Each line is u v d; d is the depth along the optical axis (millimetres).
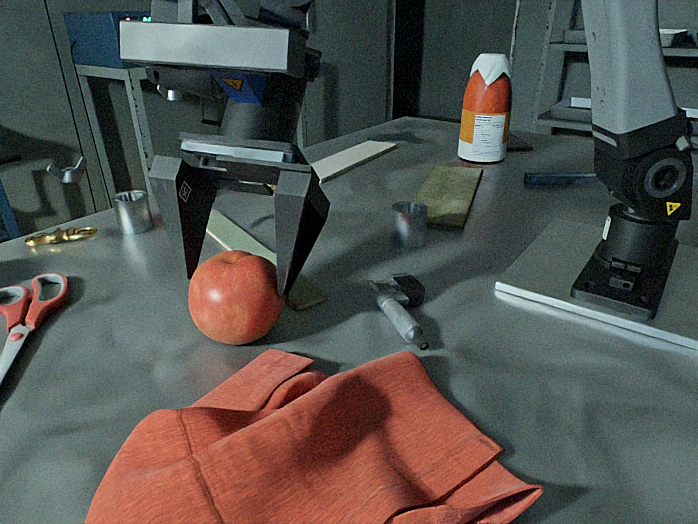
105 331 455
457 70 4577
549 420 352
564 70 2883
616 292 469
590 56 443
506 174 862
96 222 688
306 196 366
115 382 392
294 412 295
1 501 297
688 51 2141
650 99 420
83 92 2148
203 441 290
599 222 669
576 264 542
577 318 465
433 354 420
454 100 4706
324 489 280
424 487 294
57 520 286
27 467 320
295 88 414
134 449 289
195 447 288
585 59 2826
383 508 264
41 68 2080
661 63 407
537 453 326
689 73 2560
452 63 4581
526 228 653
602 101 453
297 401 304
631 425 346
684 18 2488
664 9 2523
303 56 330
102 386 388
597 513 287
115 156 2444
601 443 332
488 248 601
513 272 527
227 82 367
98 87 2288
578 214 695
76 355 423
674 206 454
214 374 400
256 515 257
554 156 961
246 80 360
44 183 2216
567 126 2558
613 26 398
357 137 1115
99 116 2328
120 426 351
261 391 352
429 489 293
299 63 325
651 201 452
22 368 408
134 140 2500
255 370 381
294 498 270
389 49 3651
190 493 252
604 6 398
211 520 248
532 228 653
